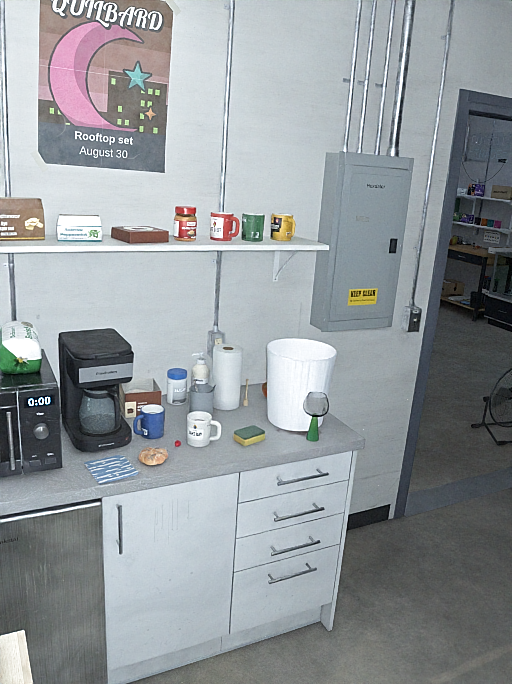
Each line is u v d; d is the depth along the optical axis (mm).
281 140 2230
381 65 2324
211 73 2036
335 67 2238
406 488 3153
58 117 1859
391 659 2233
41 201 1779
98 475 1696
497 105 2636
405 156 2507
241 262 2309
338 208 2308
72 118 1878
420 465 3776
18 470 1644
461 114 2560
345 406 2778
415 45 2366
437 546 2953
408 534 3039
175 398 2223
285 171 2276
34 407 1611
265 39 2084
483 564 2831
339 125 2321
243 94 2110
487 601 2577
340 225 2329
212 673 2118
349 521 3025
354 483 2961
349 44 2235
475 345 6571
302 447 1969
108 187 1997
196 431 1902
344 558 2818
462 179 8373
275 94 2163
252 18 2040
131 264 2114
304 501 2077
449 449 4023
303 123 2249
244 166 2195
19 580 1626
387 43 2272
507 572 2781
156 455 1790
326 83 2241
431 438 4174
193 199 2145
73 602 1727
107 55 1867
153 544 1843
